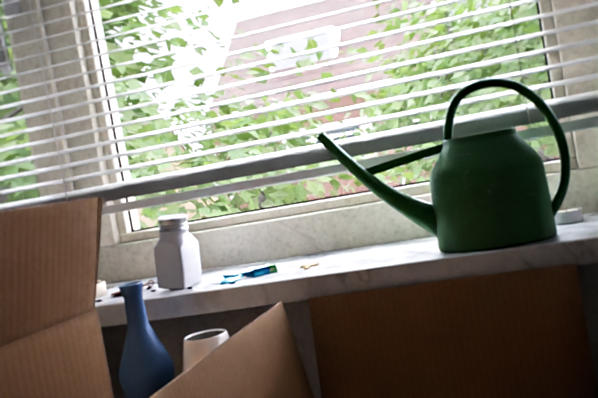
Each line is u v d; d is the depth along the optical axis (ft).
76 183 4.017
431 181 2.884
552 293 2.608
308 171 3.285
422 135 3.146
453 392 2.685
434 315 2.719
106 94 4.044
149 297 3.147
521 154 2.742
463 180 2.761
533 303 2.625
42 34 3.954
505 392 2.634
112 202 4.020
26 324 1.802
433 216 2.902
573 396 2.571
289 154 3.313
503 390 2.636
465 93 2.850
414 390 2.724
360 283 2.861
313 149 3.284
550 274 2.614
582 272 2.818
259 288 2.978
